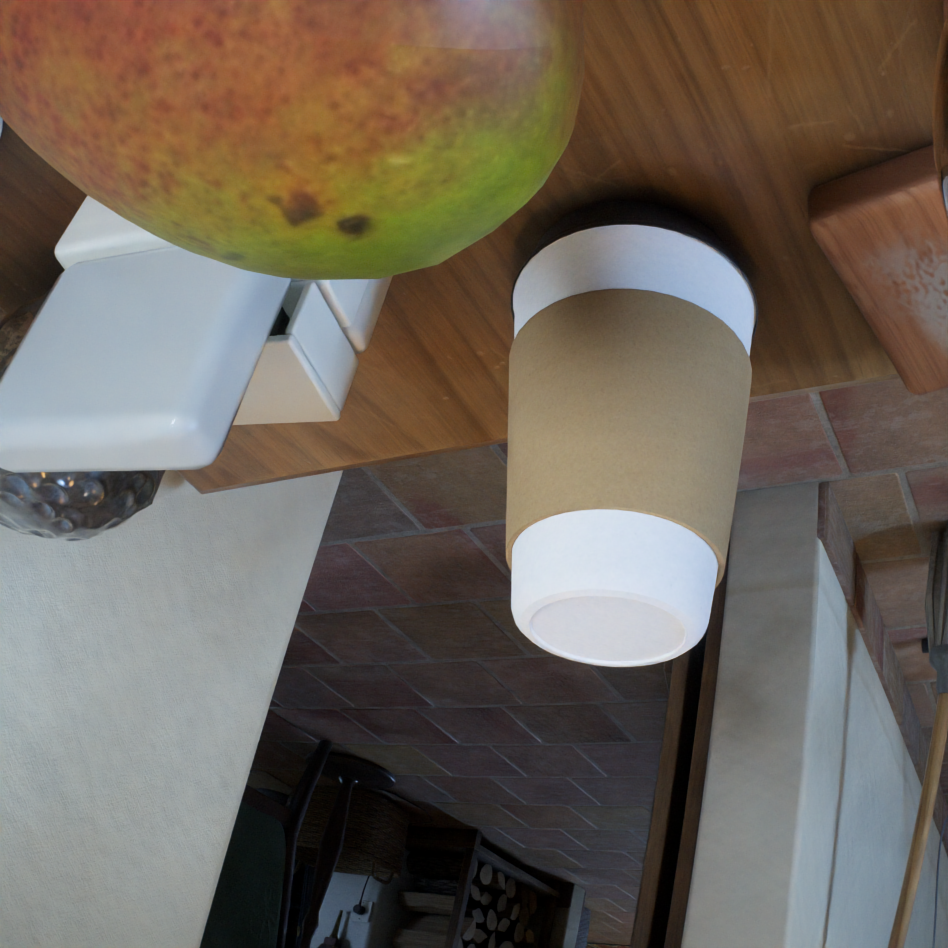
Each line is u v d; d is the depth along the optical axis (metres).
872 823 1.727
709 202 0.261
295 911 4.341
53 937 0.363
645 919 1.339
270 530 0.513
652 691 2.368
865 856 1.658
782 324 0.292
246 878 2.771
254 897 2.772
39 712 0.380
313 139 0.117
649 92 0.237
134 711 0.422
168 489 0.458
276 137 0.117
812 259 0.269
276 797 3.774
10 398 0.235
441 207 0.129
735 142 0.244
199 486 0.437
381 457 0.390
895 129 0.228
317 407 0.264
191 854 0.435
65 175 0.139
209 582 0.473
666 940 1.312
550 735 2.723
